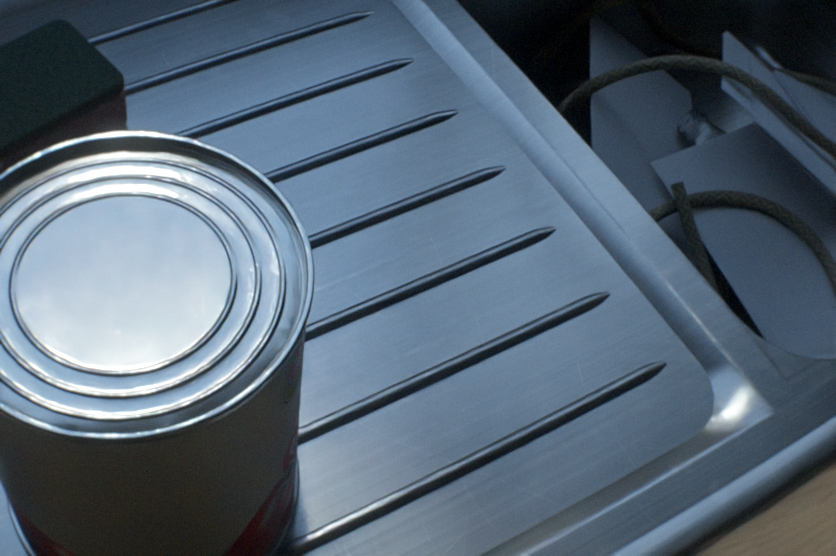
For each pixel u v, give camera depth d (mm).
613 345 542
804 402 526
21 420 328
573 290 559
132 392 342
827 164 767
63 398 338
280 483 424
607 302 557
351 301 541
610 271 569
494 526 479
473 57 643
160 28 641
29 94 553
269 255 379
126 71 617
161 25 643
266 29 649
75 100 554
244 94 615
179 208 387
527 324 541
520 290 556
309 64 635
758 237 763
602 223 582
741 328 548
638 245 573
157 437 331
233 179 397
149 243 377
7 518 455
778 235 763
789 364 538
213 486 373
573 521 478
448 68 645
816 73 910
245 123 603
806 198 776
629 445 510
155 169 396
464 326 539
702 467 499
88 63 570
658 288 560
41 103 550
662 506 485
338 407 506
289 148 595
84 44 578
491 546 473
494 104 627
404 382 514
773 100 755
